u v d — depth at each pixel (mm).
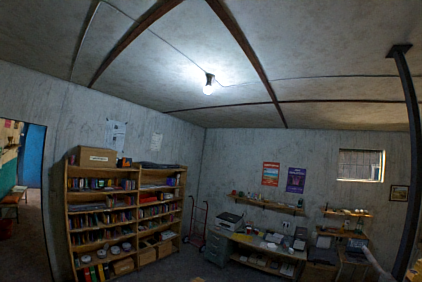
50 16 366
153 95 1567
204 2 433
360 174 4048
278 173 2298
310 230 1788
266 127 2517
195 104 1761
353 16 307
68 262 986
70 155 1231
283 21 460
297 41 549
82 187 1215
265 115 1829
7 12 255
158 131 2299
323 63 638
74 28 489
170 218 2196
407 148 1101
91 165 1235
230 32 579
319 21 397
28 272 714
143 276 1475
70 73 990
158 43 702
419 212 224
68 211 988
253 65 818
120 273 1320
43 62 734
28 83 794
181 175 2493
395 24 241
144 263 1658
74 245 957
